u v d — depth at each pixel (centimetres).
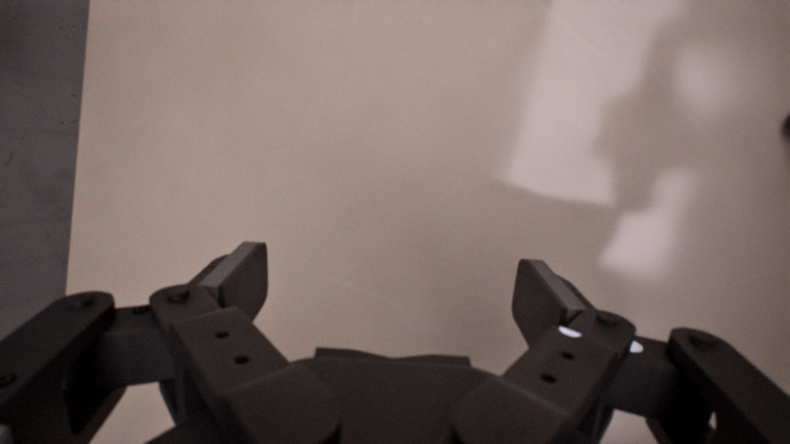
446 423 6.5
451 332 28.4
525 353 7.5
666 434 9.2
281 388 5.8
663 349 9.7
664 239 24.2
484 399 5.9
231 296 11.1
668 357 9.4
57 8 38.4
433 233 27.7
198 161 31.6
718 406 7.7
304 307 31.1
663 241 24.2
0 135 37.0
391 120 27.3
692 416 9.2
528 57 24.7
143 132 32.5
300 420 5.3
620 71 23.5
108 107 33.0
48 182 42.1
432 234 27.7
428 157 27.0
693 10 22.2
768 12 21.4
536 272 12.7
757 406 7.2
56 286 46.2
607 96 23.9
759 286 23.3
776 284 23.1
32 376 6.8
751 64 21.9
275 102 29.3
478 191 26.5
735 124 22.5
